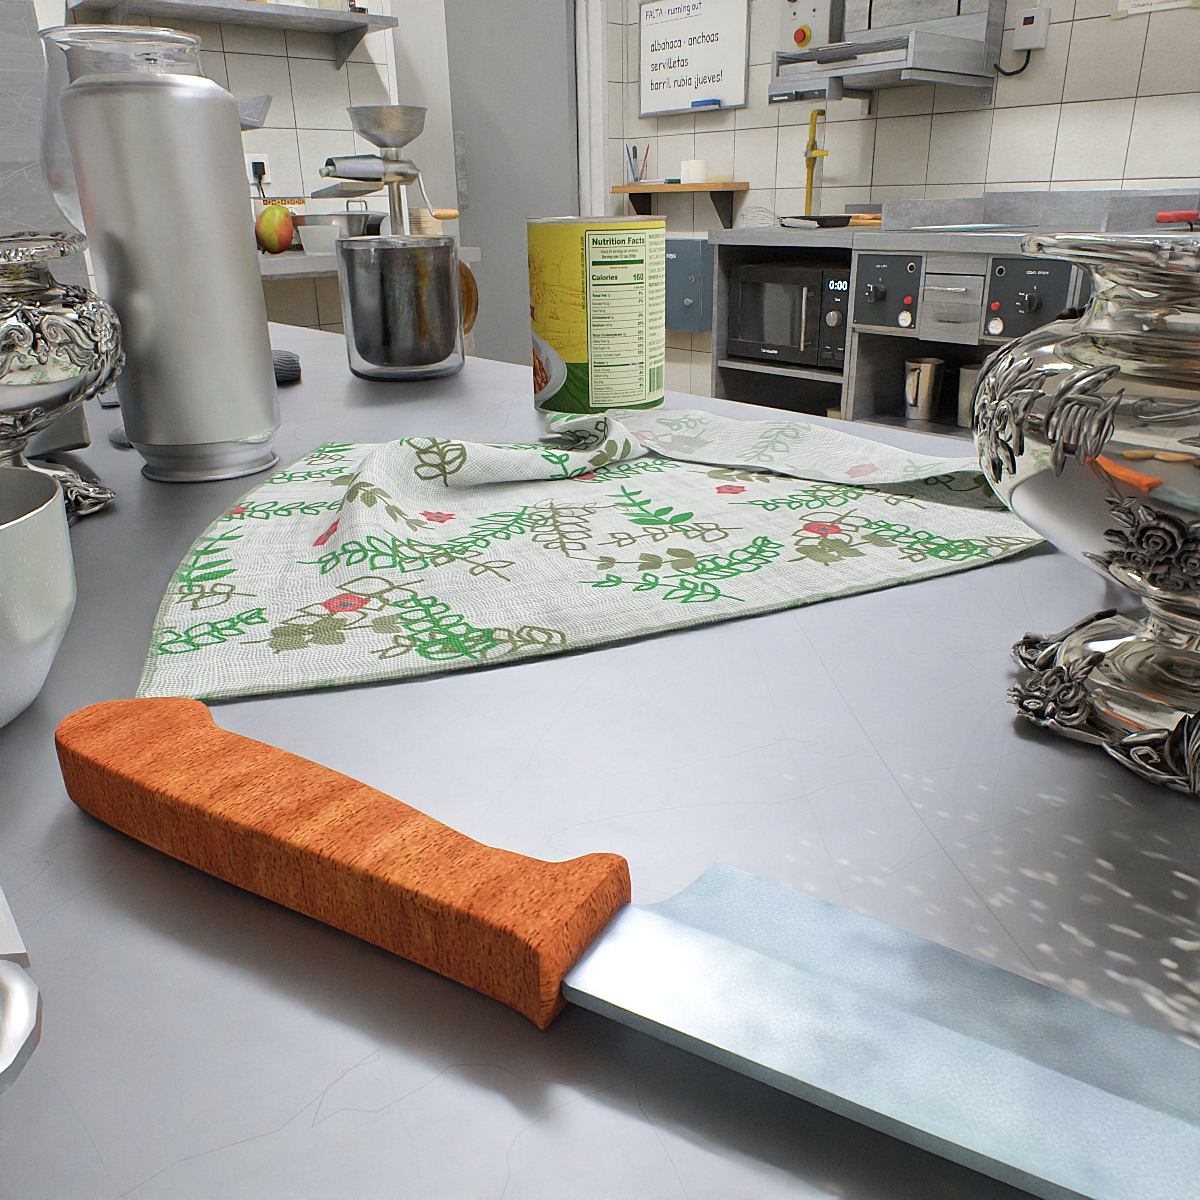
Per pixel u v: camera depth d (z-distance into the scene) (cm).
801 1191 11.9
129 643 27.3
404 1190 12.0
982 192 303.1
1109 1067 12.5
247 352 42.3
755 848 18.2
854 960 14.4
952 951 14.6
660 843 18.4
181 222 39.1
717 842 18.4
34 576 21.6
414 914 15.0
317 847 15.9
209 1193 12.0
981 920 16.3
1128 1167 11.2
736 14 351.1
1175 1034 14.0
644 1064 13.7
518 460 40.5
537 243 52.4
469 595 29.7
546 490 40.3
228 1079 13.6
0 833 19.1
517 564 32.2
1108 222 226.9
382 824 16.4
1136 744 20.3
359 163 275.3
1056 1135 11.6
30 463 38.9
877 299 259.7
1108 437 17.1
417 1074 13.6
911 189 320.0
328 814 16.7
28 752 21.9
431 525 36.0
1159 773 19.4
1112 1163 11.3
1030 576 30.8
